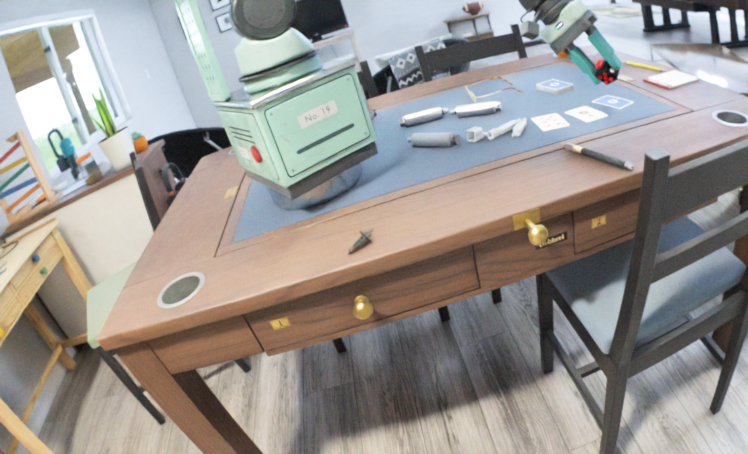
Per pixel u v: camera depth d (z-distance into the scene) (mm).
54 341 1861
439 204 729
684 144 658
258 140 746
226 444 854
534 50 4822
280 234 803
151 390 759
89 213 1703
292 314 703
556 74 1187
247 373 1632
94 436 1483
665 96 860
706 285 727
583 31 613
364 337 1636
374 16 4869
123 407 1612
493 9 4927
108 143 1595
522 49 1540
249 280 698
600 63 641
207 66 796
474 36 4861
